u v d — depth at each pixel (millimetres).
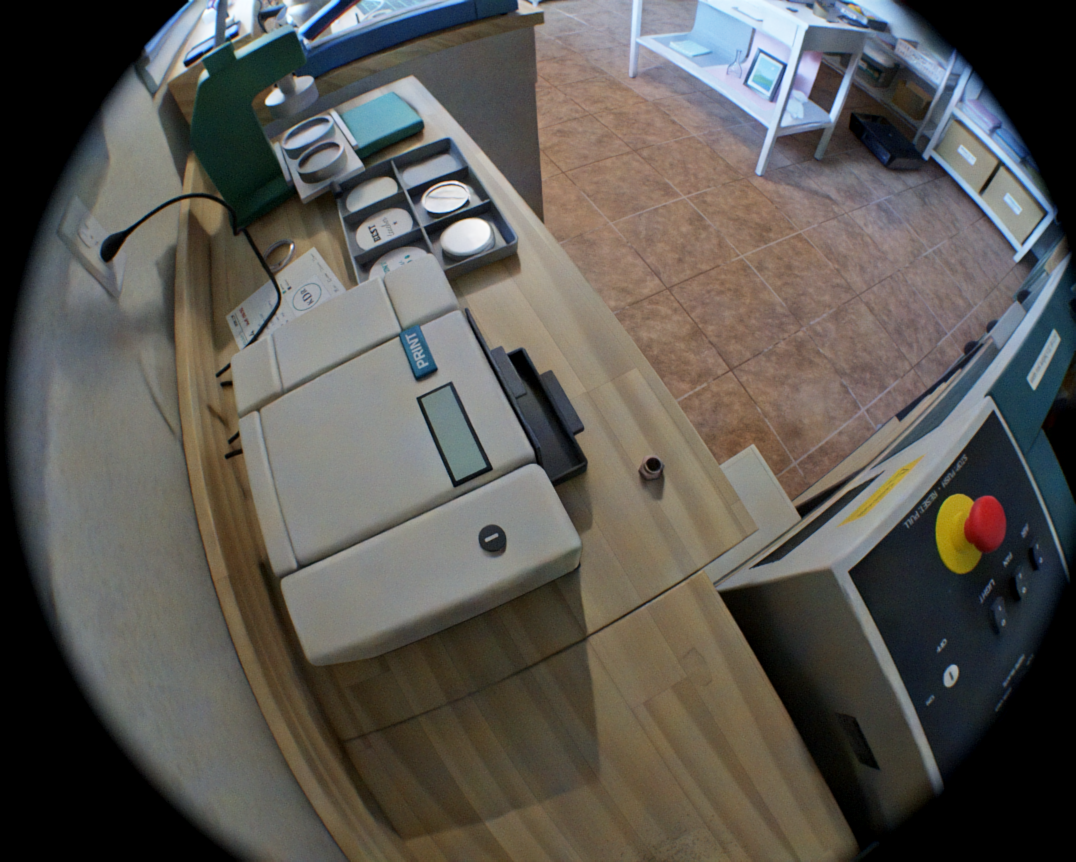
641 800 294
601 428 421
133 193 384
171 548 293
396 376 317
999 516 221
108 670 158
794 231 1608
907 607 243
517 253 500
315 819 245
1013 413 292
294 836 209
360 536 278
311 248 522
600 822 287
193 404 371
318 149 534
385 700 334
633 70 2013
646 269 1536
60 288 227
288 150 535
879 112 2074
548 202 1674
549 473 392
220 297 506
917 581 249
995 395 300
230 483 387
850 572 257
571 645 354
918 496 273
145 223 411
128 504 259
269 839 184
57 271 223
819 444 1285
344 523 279
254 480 291
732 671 335
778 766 295
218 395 435
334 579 266
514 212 525
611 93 1995
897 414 1174
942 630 232
